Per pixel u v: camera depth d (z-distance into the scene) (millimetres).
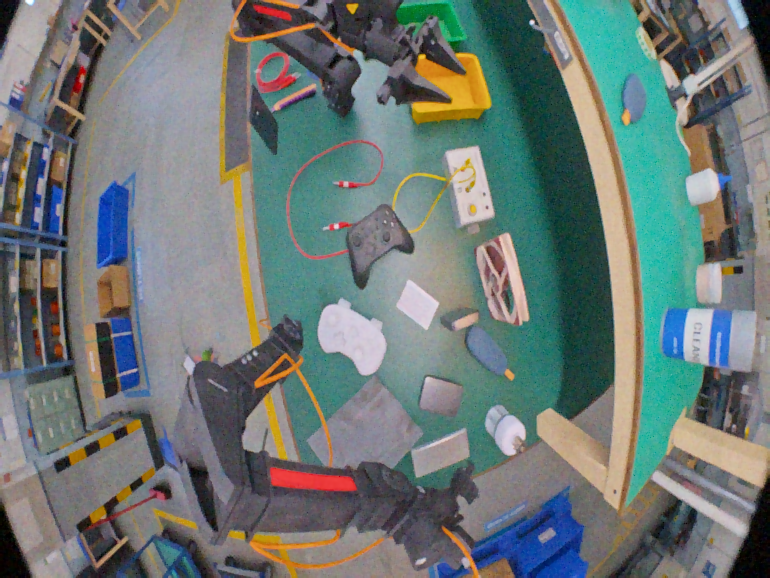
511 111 579
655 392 211
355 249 516
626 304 246
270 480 177
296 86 580
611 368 558
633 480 206
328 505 209
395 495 287
